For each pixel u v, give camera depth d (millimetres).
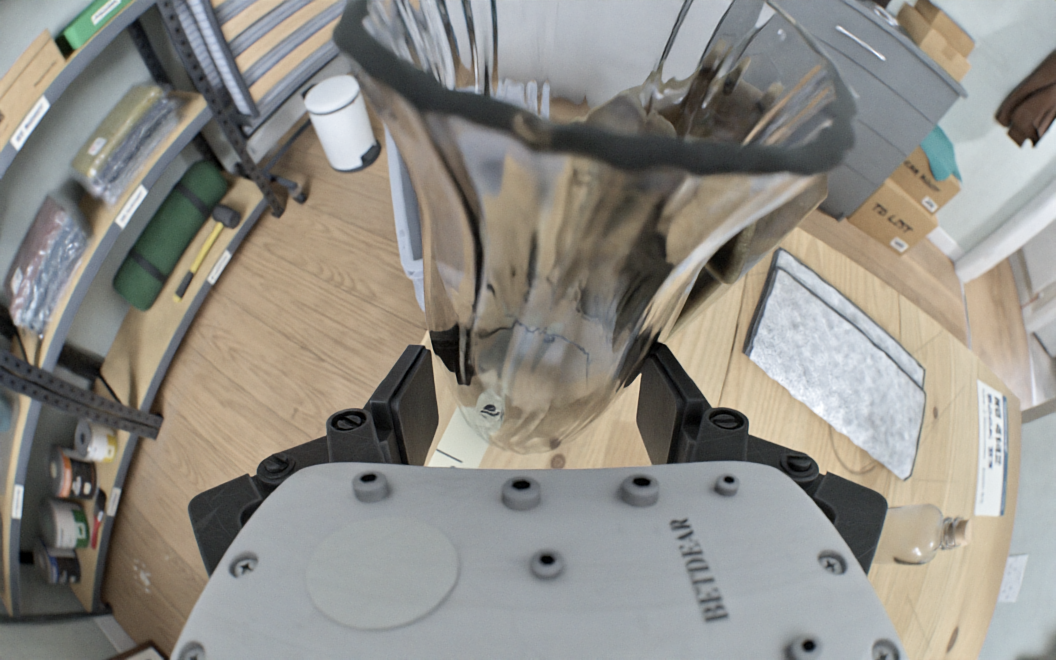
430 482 63
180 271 888
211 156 966
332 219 1123
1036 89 415
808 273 270
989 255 1111
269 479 75
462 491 61
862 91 830
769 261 275
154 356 786
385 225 1126
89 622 385
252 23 627
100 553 529
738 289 263
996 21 421
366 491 55
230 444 844
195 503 64
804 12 736
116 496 631
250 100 746
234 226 938
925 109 724
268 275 1036
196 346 929
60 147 410
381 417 98
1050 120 420
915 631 159
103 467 632
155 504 728
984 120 766
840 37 734
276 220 1109
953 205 1171
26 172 323
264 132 1157
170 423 831
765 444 89
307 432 888
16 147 197
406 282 1063
